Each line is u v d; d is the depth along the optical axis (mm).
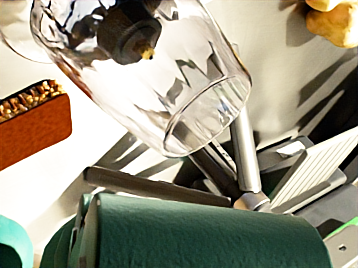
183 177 555
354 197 632
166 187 407
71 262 67
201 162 429
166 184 407
